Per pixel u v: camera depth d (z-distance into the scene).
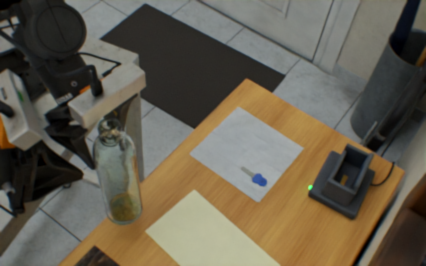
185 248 0.783
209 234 0.801
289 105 0.991
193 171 0.874
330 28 2.056
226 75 2.139
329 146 0.937
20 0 0.564
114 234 0.787
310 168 0.901
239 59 2.207
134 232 0.793
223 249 0.788
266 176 0.881
